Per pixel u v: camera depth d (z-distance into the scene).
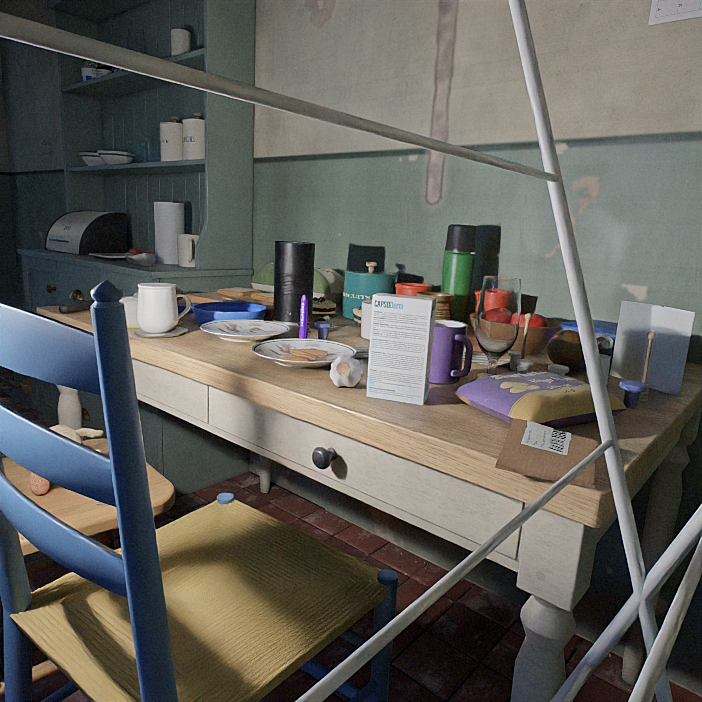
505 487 0.608
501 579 1.565
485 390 0.752
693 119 1.130
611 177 1.244
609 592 1.370
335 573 0.896
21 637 0.778
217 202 1.922
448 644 1.382
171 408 1.123
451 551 1.666
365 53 1.633
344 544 1.784
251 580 0.870
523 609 0.655
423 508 0.734
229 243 1.991
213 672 0.687
